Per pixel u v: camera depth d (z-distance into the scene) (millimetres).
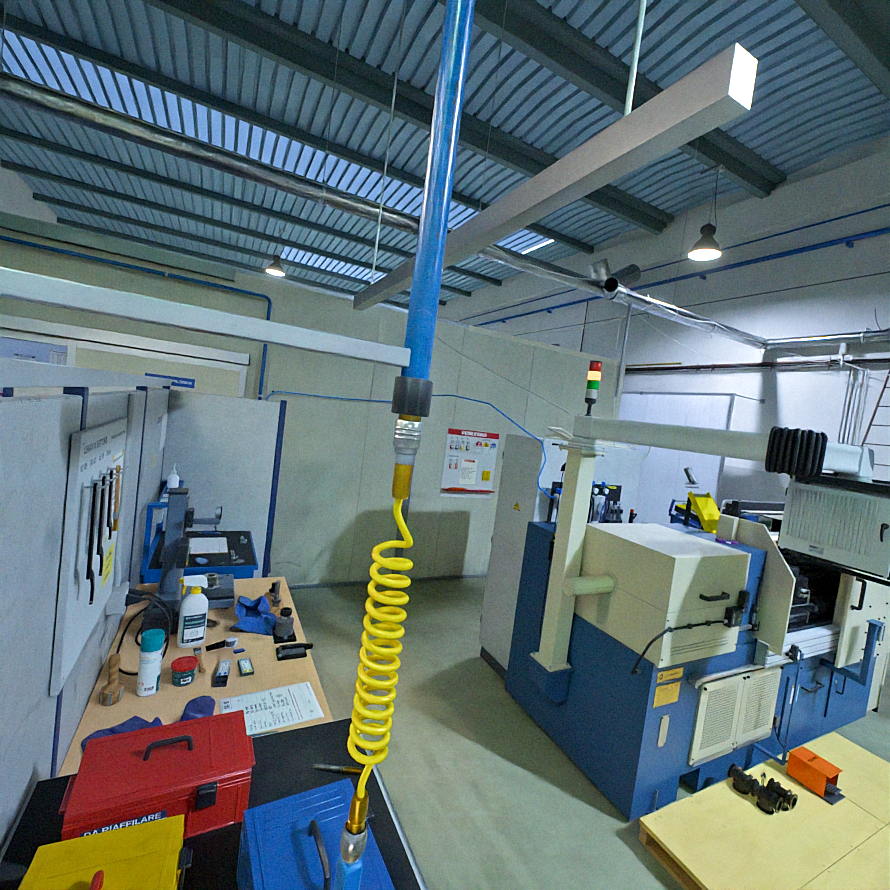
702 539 2752
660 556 2294
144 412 1992
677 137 830
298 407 4447
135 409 1767
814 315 7929
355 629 3953
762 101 6898
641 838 2202
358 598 4590
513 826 2222
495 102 7652
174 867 720
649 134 845
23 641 848
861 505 1953
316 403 4523
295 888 719
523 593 3218
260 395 4197
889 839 2277
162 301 377
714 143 7755
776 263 8559
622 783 2360
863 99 6600
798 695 2985
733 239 9304
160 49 7445
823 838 2231
